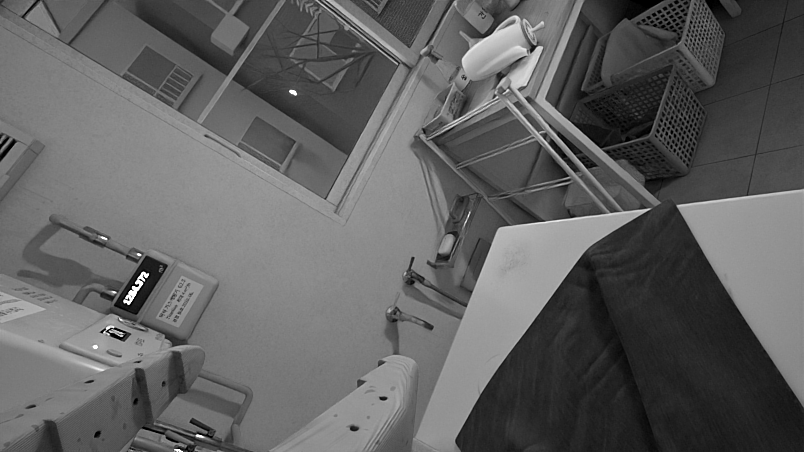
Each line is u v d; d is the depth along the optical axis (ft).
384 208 5.051
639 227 1.244
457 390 1.548
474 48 4.352
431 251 5.297
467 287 5.408
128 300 3.389
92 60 4.119
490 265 1.777
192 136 4.174
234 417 4.139
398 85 5.649
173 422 3.905
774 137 4.487
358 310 4.801
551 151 4.031
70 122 3.736
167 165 4.052
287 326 4.435
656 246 1.165
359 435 0.223
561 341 1.268
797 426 0.748
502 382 1.378
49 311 2.452
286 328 4.428
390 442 0.232
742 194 4.459
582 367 1.163
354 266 4.822
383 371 0.292
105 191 3.812
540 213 5.936
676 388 0.917
